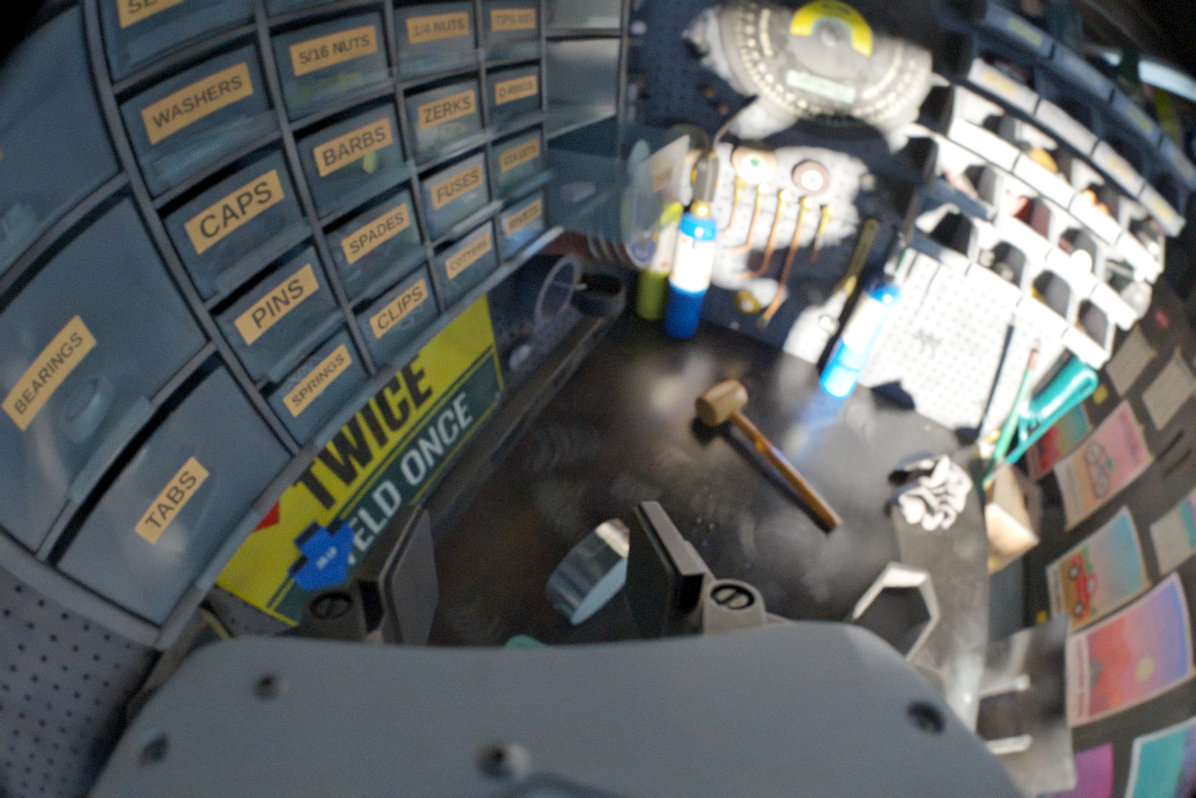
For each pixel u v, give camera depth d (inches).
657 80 25.18
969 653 19.58
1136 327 35.88
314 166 6.33
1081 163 11.80
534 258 23.01
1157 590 21.55
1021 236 15.10
